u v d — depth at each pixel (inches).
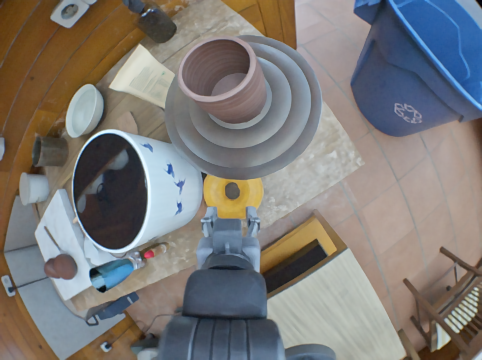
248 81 6.85
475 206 29.88
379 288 39.76
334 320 17.29
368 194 40.55
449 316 18.45
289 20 30.59
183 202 12.87
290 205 14.55
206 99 7.21
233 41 6.99
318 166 13.95
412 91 18.90
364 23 36.73
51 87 14.52
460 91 9.96
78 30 11.20
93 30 12.52
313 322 17.87
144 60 10.27
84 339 37.49
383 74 22.94
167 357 2.76
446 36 14.45
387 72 21.56
